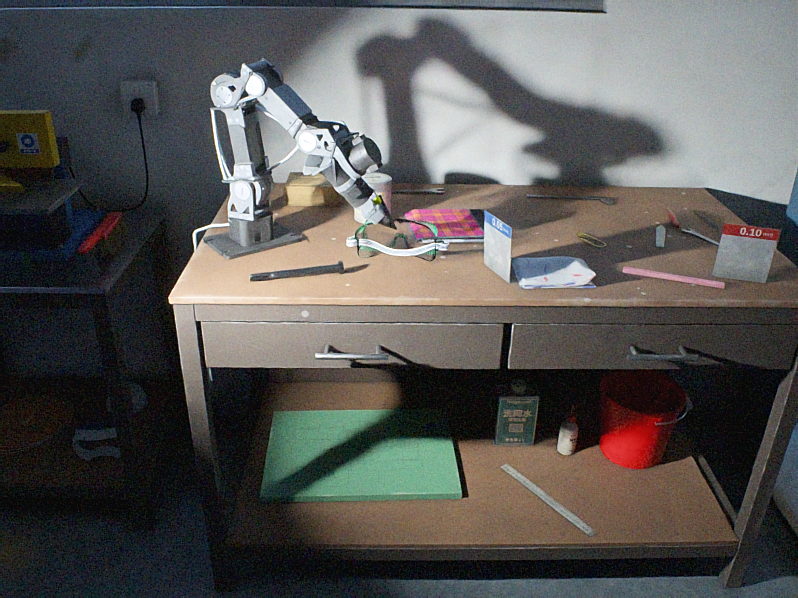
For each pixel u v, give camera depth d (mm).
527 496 1829
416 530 1720
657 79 1906
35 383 2241
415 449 1959
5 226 1768
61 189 1650
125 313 2200
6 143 1639
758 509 1650
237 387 2327
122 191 2025
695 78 1905
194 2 1850
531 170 2016
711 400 2378
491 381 2286
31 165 1689
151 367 2289
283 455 1928
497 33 1849
